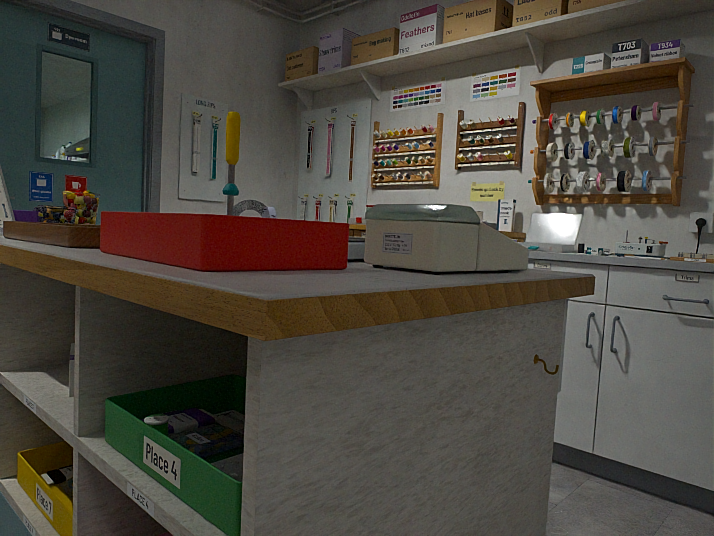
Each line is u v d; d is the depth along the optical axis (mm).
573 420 2183
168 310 447
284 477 421
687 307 1898
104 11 2978
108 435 639
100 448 631
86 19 2928
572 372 2184
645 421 1997
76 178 3033
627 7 2247
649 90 2385
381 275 573
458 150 3040
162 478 546
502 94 2881
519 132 2784
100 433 675
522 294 630
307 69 3627
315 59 3602
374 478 505
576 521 1802
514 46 2782
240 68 3665
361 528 497
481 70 2969
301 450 432
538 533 811
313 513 449
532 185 2655
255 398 400
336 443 462
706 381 1860
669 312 1955
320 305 391
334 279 498
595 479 2133
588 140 2576
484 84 2955
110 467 590
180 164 3383
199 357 776
